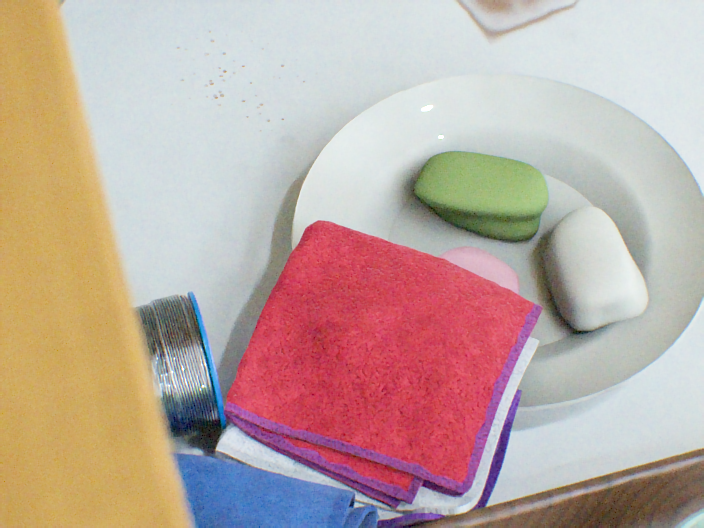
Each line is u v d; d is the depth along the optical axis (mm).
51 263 166
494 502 631
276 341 633
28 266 165
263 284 693
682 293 663
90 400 156
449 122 721
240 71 763
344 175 702
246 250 703
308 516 585
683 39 772
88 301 163
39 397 156
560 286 665
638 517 615
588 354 650
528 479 637
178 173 728
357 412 617
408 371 615
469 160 698
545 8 785
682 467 606
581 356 649
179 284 693
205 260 700
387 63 765
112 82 761
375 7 786
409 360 616
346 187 699
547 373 644
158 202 719
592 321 658
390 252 648
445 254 667
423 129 718
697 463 607
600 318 658
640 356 645
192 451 646
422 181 693
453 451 606
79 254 166
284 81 759
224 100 753
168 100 754
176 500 150
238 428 629
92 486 151
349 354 622
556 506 599
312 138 739
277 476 602
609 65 763
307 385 625
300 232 681
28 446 153
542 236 699
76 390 157
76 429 154
